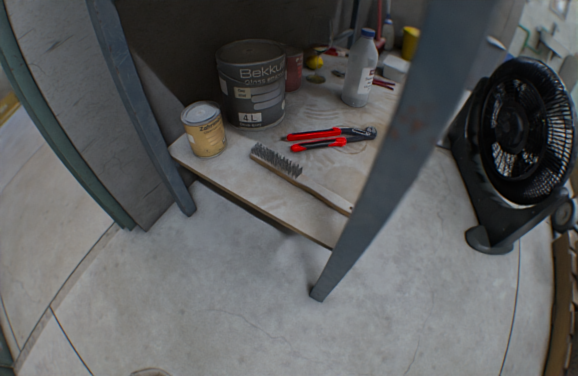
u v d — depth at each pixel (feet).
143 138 1.572
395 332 1.795
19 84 0.783
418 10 4.373
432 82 0.384
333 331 1.839
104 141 1.492
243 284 2.085
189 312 1.917
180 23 1.523
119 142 1.624
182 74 1.848
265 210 1.580
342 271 1.248
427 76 0.382
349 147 1.918
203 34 1.783
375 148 1.919
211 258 2.221
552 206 1.327
